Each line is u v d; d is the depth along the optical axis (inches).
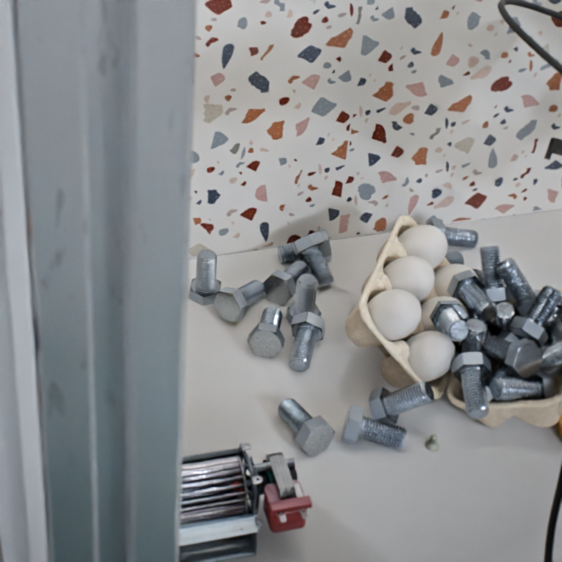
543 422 38.03
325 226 46.67
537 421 38.09
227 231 45.41
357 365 41.30
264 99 42.42
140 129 10.64
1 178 10.52
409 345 39.28
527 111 46.24
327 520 35.68
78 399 12.31
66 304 11.55
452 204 47.92
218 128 42.57
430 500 36.54
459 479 37.30
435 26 42.72
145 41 10.15
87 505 13.28
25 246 11.03
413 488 36.89
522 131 46.75
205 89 41.48
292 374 40.75
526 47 44.43
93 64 10.54
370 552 34.81
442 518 35.99
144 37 10.12
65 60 10.03
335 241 47.08
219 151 43.16
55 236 11.05
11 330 11.55
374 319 38.67
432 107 44.79
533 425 39.40
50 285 11.36
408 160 45.94
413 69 43.53
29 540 13.34
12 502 17.23
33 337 11.71
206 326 42.53
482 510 36.33
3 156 10.40
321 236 44.57
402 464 37.68
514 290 40.86
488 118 45.88
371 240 47.27
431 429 39.00
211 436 38.20
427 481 37.16
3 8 9.61
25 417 12.25
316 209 46.04
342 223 46.83
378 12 41.69
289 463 34.82
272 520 33.74
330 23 41.39
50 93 10.17
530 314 39.79
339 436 38.51
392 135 45.01
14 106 10.15
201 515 34.12
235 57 41.08
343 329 42.80
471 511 36.27
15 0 9.63
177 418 12.89
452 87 44.52
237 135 42.98
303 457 37.69
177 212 11.29
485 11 42.96
